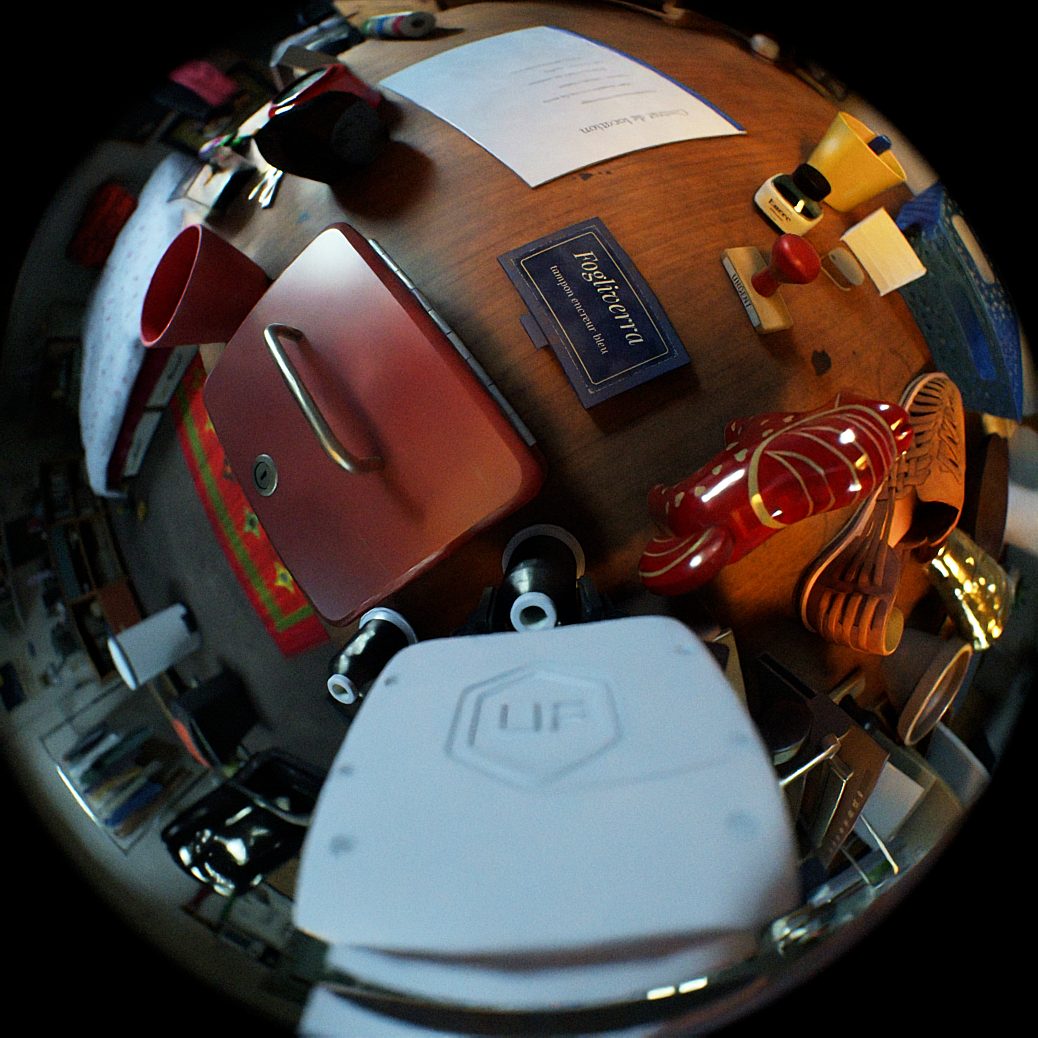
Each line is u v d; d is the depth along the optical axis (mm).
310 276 139
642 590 217
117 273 592
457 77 131
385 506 158
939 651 99
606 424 200
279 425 160
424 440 148
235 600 1314
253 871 524
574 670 83
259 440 165
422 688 84
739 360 173
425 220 186
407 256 195
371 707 79
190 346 1007
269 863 596
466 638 108
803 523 185
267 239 206
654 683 71
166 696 1689
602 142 143
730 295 163
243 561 1237
